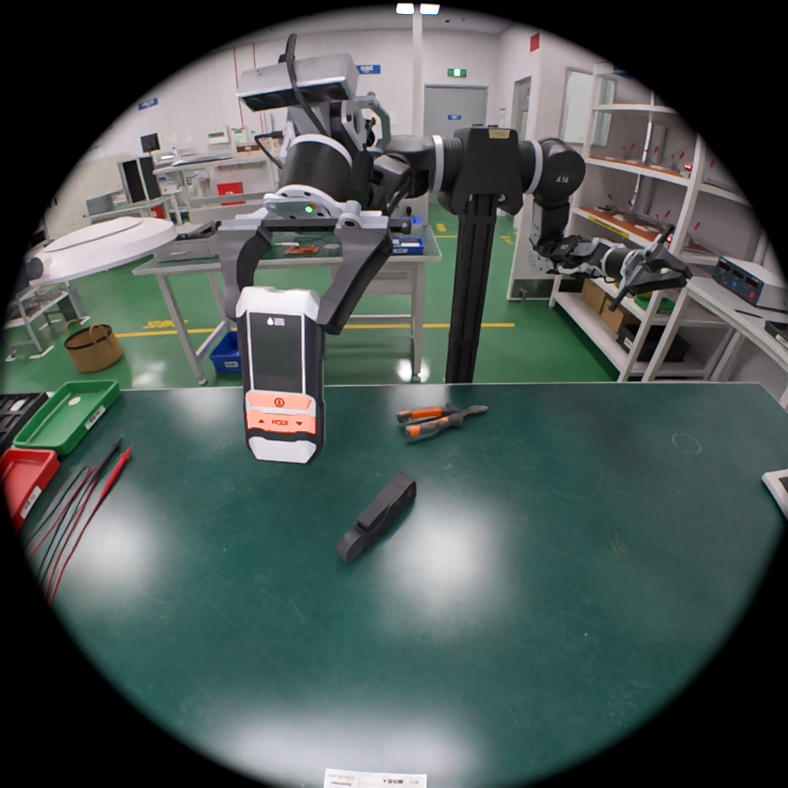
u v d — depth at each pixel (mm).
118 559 462
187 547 484
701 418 695
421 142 583
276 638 394
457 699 345
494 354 2337
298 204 262
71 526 498
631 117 1954
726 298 1271
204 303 3097
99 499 538
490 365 2232
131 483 573
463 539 498
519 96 4932
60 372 2248
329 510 538
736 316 1156
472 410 703
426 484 575
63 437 648
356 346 2434
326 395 766
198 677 353
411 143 578
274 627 404
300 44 5178
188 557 472
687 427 674
